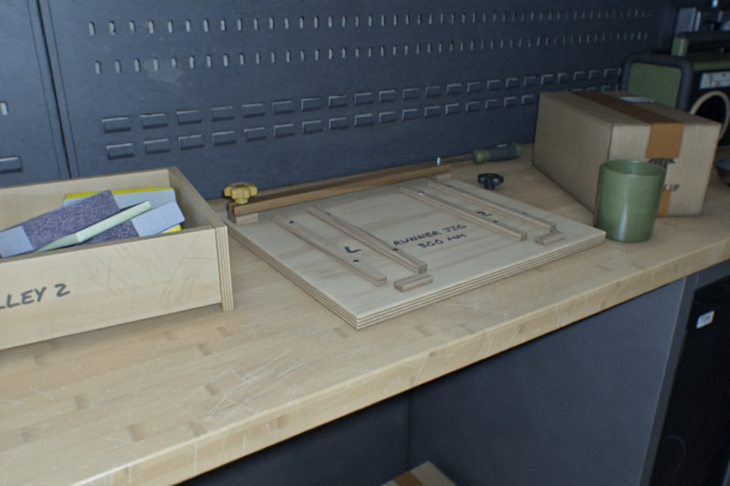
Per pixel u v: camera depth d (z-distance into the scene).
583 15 1.418
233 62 0.925
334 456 1.420
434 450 1.454
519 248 0.755
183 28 0.870
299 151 1.036
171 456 0.454
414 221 0.841
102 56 0.825
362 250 0.748
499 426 1.230
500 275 0.708
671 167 0.884
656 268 0.754
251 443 0.492
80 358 0.560
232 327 0.612
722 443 1.118
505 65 1.228
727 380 1.033
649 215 0.806
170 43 0.867
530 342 1.107
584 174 0.947
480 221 0.825
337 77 1.030
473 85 1.192
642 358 0.914
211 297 0.628
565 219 0.851
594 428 1.021
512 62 1.236
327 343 0.585
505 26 1.195
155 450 0.449
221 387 0.520
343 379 0.532
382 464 1.524
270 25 1.020
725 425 1.097
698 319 0.896
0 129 0.788
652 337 0.892
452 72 1.161
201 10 0.875
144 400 0.504
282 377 0.534
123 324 0.617
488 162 1.197
